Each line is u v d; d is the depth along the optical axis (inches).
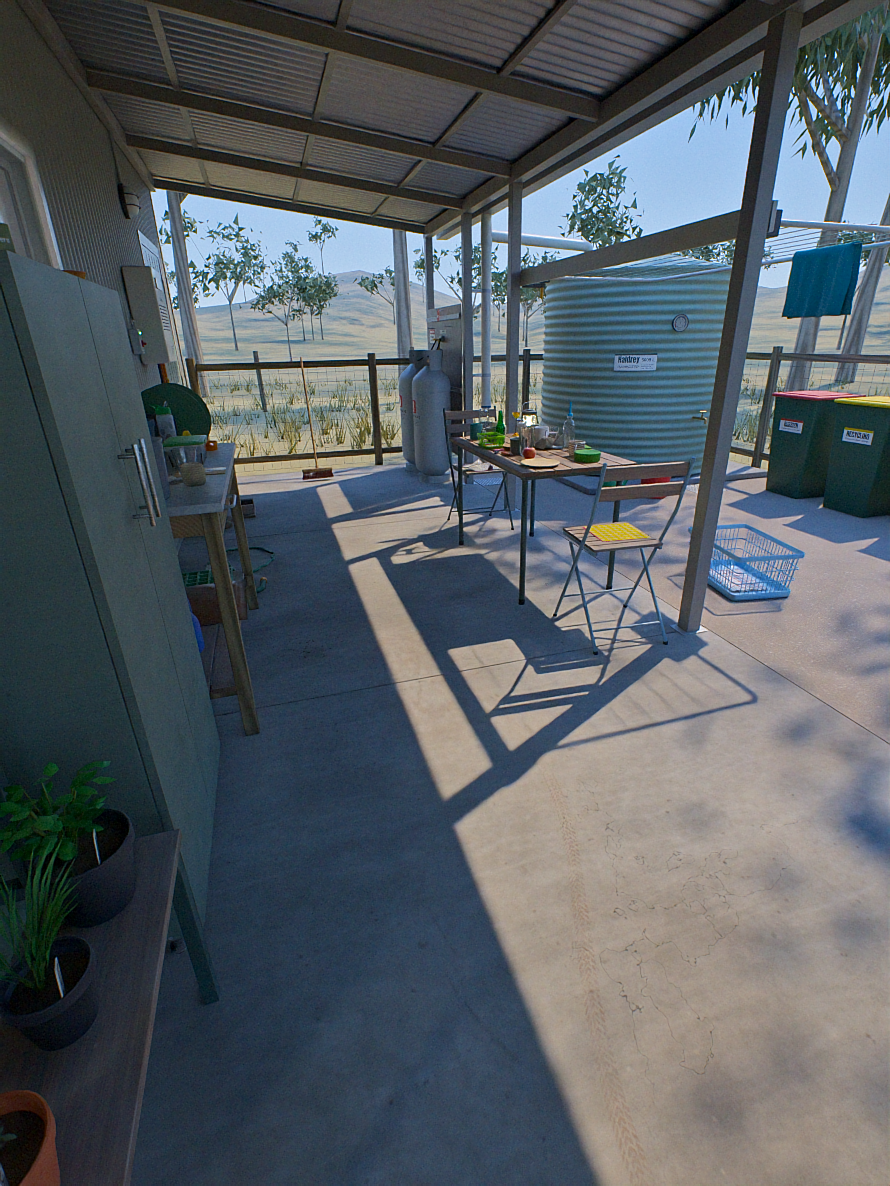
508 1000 49.53
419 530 172.76
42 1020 28.16
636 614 117.85
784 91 77.15
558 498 204.12
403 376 236.03
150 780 45.12
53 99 102.75
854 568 138.55
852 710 86.58
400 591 131.00
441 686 94.77
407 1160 39.90
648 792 71.84
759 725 83.67
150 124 150.59
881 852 62.80
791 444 194.64
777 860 62.15
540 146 136.07
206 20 92.01
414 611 121.19
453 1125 41.65
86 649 39.77
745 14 78.90
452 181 173.44
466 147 145.39
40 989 29.70
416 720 86.42
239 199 209.37
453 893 59.26
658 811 68.93
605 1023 47.70
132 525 48.40
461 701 90.73
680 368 203.10
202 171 185.32
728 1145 40.28
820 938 54.01
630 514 184.11
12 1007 29.08
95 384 43.55
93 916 35.91
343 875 61.51
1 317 31.60
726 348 90.77
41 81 97.21
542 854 63.53
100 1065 29.35
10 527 35.58
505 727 84.44
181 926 45.51
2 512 35.15
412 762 77.82
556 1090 43.49
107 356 48.16
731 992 49.74
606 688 93.28
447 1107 42.65
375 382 251.33
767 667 98.16
